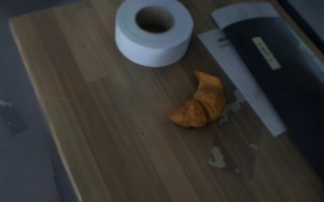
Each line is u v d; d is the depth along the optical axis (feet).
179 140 2.495
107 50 2.818
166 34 2.727
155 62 2.752
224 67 2.859
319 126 2.591
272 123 2.646
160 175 2.351
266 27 3.052
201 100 2.492
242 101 2.722
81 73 2.680
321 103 2.713
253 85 2.802
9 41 6.561
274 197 2.366
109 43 2.855
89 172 2.305
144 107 2.596
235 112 2.666
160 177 2.344
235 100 2.721
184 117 2.484
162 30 2.991
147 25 2.999
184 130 2.540
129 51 2.737
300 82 2.783
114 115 2.534
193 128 2.556
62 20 2.918
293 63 2.884
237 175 2.414
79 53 2.771
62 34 2.846
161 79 2.738
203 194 2.320
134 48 2.687
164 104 2.629
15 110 5.877
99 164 2.340
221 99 2.503
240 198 2.336
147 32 2.717
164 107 2.616
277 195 2.376
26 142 5.621
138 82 2.700
